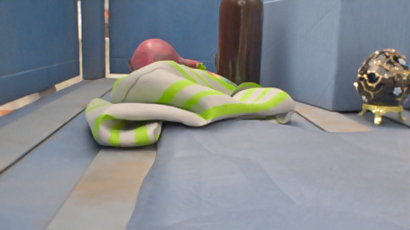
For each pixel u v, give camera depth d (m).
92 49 0.686
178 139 0.274
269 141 0.275
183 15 0.720
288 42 0.515
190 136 0.280
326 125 0.364
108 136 0.259
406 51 0.450
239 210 0.168
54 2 0.541
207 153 0.250
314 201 0.181
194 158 0.240
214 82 0.415
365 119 0.414
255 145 0.267
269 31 0.563
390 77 0.366
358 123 0.378
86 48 0.685
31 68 0.462
